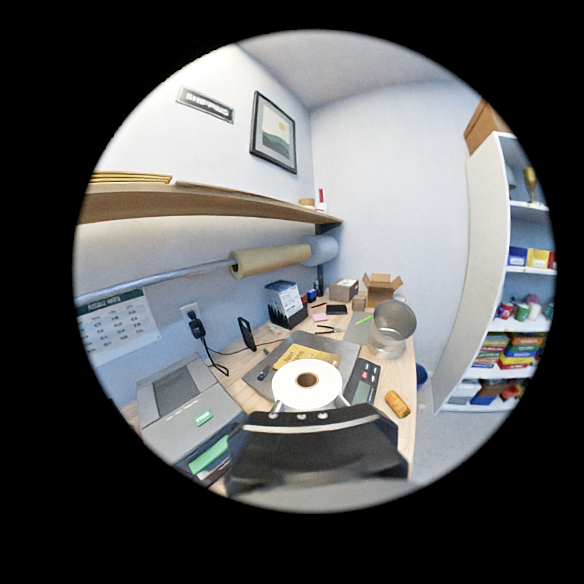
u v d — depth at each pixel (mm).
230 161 504
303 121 930
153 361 279
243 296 660
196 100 261
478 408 431
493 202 381
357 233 1106
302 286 1122
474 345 499
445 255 800
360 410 73
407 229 908
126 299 230
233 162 519
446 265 808
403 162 787
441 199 727
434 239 821
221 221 530
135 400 169
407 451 143
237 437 50
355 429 55
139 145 178
